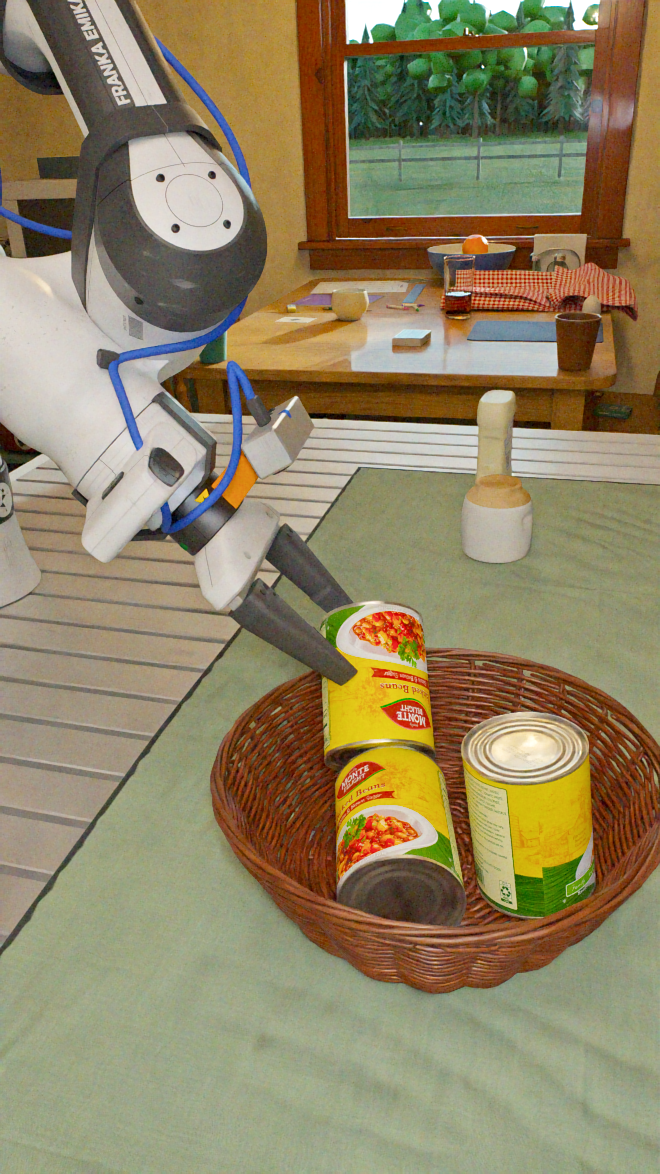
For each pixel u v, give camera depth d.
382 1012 0.508
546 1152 0.435
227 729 0.756
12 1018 0.513
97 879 0.608
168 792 0.686
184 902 0.587
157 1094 0.469
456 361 1.787
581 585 0.966
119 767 0.717
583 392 1.706
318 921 0.469
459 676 0.683
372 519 1.151
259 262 0.527
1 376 0.535
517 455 1.354
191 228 0.489
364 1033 0.497
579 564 1.012
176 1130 0.452
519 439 1.422
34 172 3.005
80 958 0.550
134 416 0.549
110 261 0.497
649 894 0.578
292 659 0.853
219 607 0.551
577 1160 0.431
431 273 2.831
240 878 0.604
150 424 0.552
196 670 0.851
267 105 2.729
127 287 0.504
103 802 0.680
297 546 0.650
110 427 0.545
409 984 0.505
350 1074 0.476
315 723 0.667
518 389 1.754
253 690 0.808
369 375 1.739
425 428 1.492
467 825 0.631
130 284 0.499
